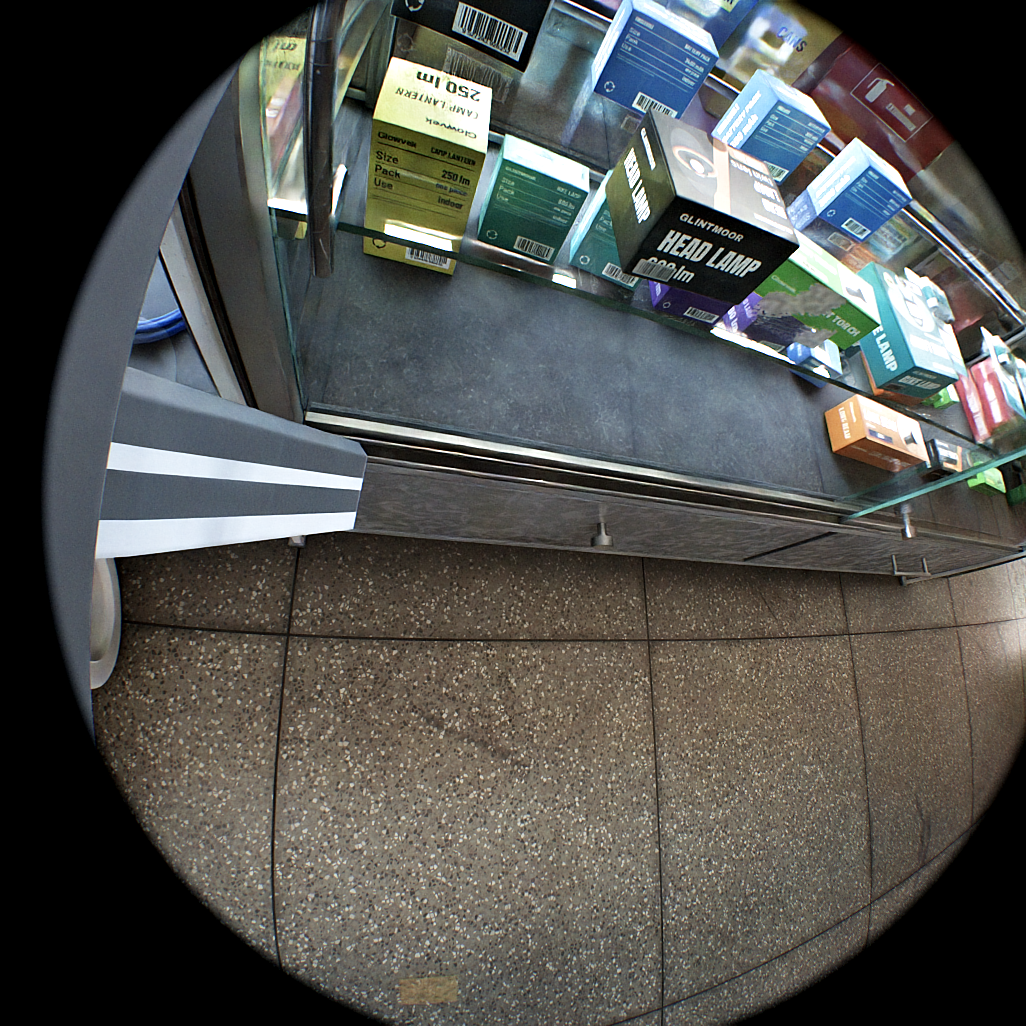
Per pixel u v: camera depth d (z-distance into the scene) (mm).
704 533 660
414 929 557
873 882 882
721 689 866
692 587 908
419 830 601
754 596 968
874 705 1029
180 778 502
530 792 676
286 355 285
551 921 627
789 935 766
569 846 672
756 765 848
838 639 1038
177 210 161
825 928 800
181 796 496
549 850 659
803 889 808
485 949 581
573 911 643
